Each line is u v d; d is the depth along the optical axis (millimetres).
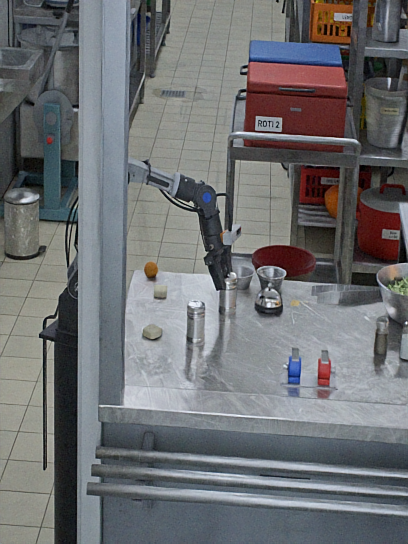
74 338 3451
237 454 3129
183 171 7806
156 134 8497
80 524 3211
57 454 3579
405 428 2966
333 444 3106
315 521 3171
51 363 5384
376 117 6015
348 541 3182
